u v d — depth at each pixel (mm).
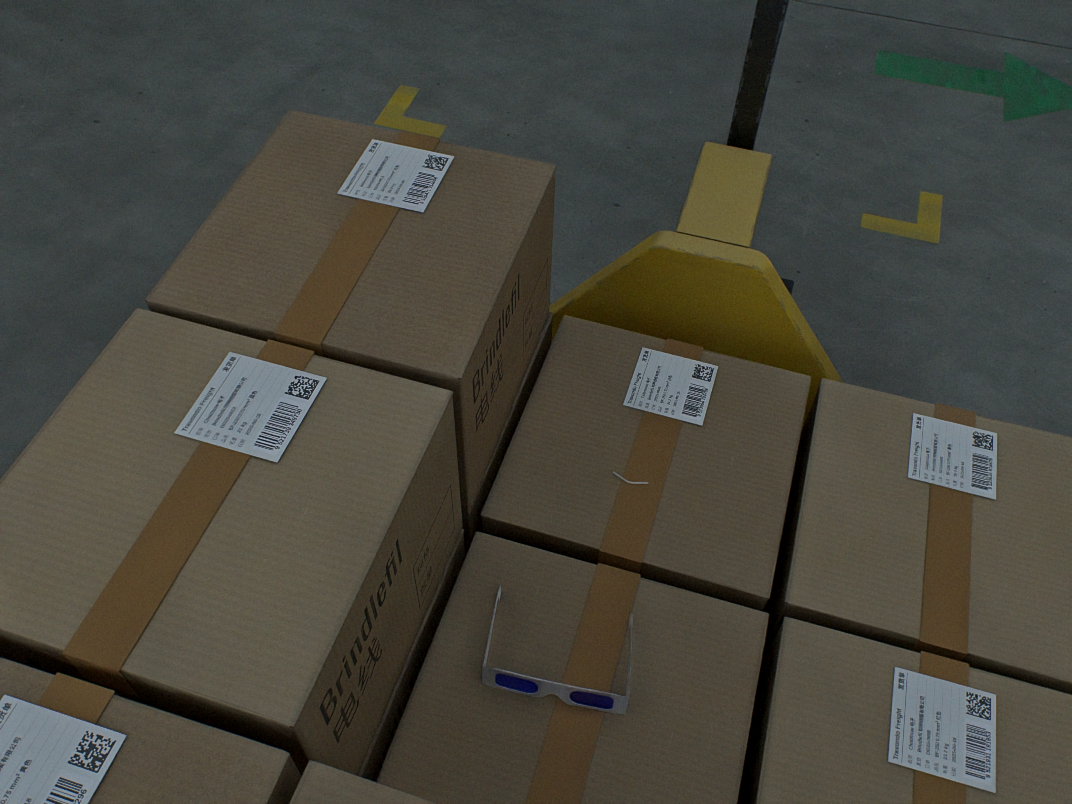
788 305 1293
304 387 889
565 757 931
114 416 866
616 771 925
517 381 1181
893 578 1059
